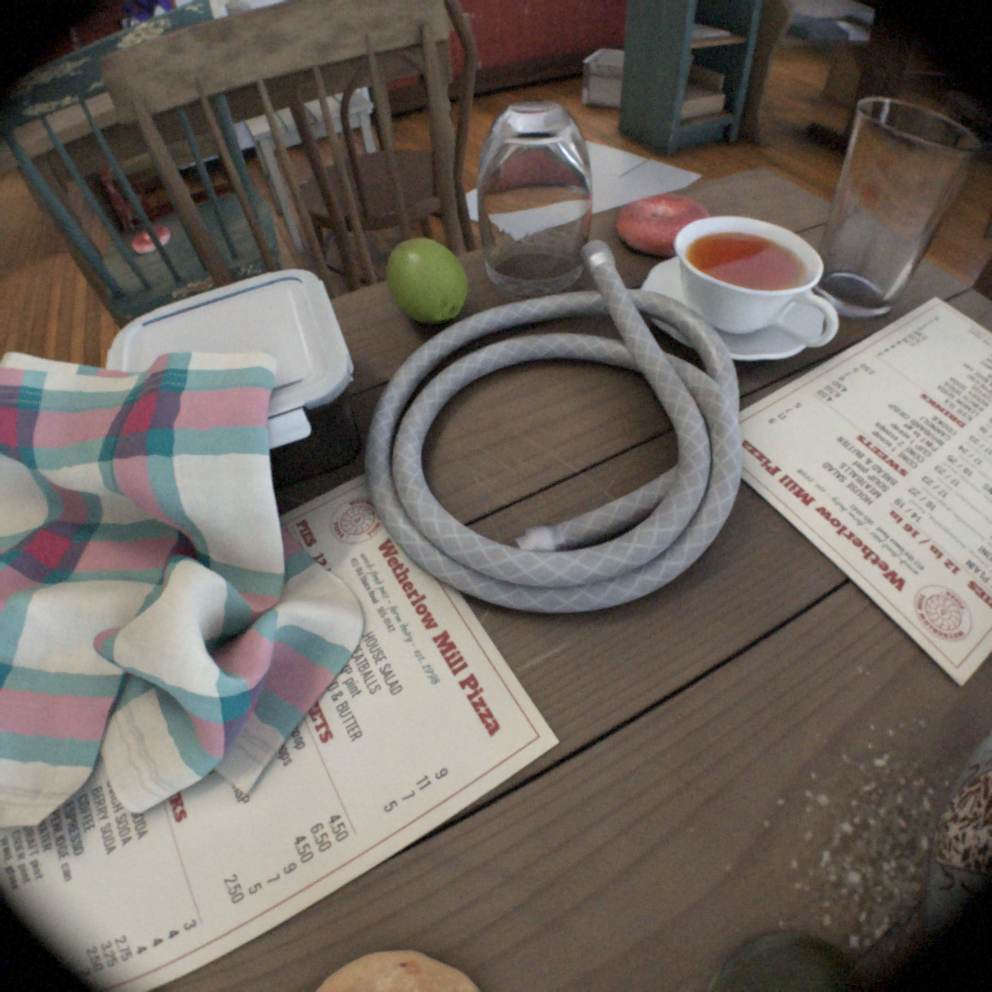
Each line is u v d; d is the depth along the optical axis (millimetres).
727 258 388
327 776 247
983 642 257
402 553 315
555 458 352
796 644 270
